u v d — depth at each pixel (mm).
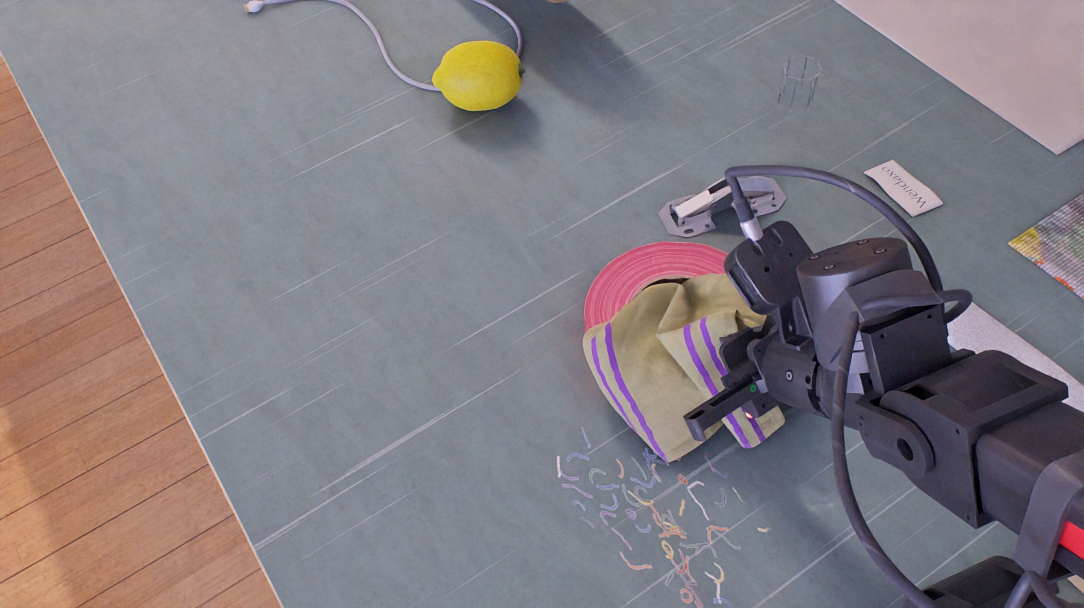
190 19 1162
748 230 586
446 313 861
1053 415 435
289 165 994
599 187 942
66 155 1028
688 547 712
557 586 701
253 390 826
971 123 956
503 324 849
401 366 830
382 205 949
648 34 1080
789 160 944
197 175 995
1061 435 421
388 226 931
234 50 1118
